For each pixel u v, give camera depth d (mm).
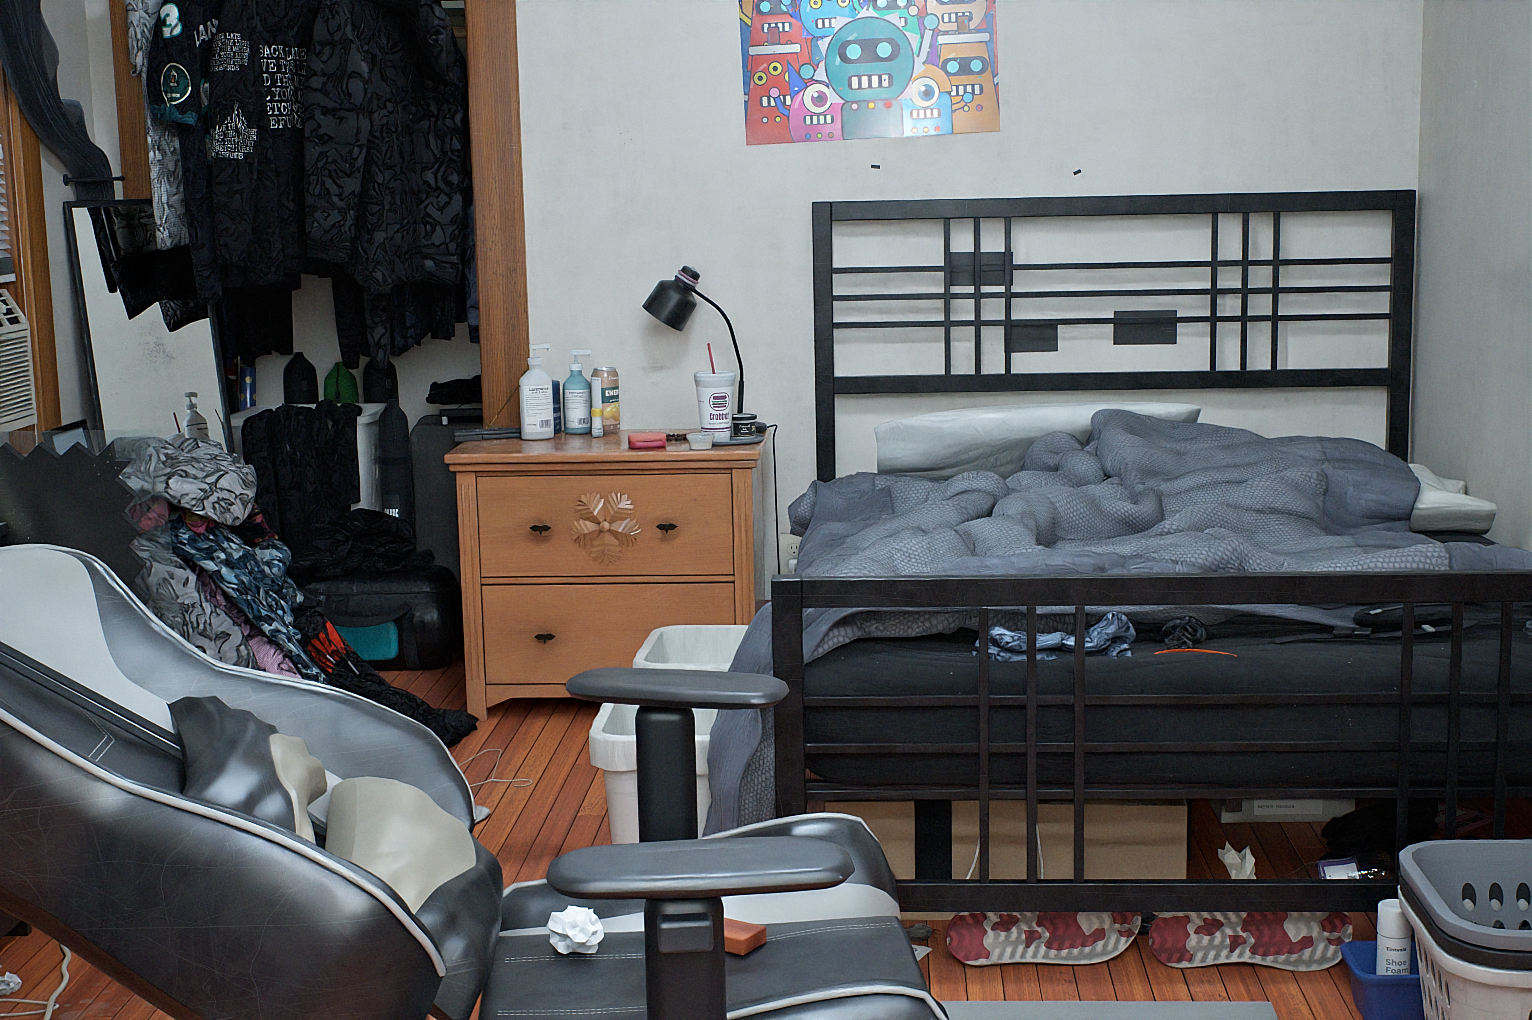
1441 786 3286
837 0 5011
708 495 4776
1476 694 3172
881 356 5153
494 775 4464
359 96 4847
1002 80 5023
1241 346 5032
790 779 3243
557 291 5171
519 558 4826
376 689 4714
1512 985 2658
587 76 5077
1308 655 3263
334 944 1816
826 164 5081
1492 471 4412
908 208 5019
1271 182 5028
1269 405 5119
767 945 2210
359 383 6052
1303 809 4038
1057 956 3351
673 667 3886
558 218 5140
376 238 4968
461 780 2307
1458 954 2693
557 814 4189
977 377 5079
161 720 2216
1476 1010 2709
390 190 5091
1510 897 2993
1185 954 3334
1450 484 4595
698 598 4818
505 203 5122
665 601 4824
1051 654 3287
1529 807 4101
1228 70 4989
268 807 1955
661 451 4745
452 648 5370
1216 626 3441
